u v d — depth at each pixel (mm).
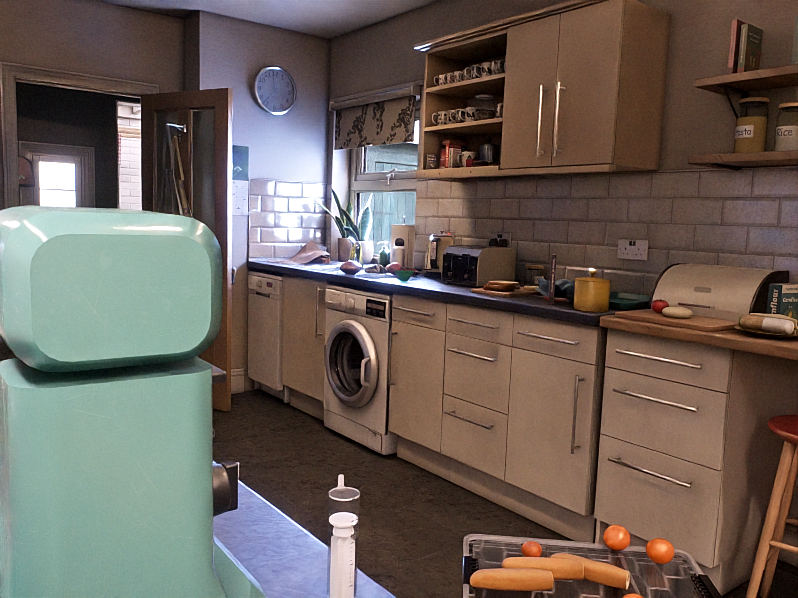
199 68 4312
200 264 423
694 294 2436
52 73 4037
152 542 430
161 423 424
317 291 3910
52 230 375
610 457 2422
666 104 2855
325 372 3936
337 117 4773
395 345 3417
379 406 3529
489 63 3273
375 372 3502
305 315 4111
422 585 2310
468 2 3745
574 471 2572
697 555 2220
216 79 4384
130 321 402
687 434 2228
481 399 2949
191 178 4220
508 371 2816
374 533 2680
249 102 4538
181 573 444
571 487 2587
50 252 373
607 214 3097
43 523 393
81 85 4154
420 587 2297
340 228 4887
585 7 2747
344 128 4708
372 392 3540
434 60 3585
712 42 2690
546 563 1683
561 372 2599
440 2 3923
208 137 4129
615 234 3069
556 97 2829
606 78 2685
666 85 2851
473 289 3061
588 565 1696
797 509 2520
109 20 4210
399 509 2910
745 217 2613
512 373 2799
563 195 3288
